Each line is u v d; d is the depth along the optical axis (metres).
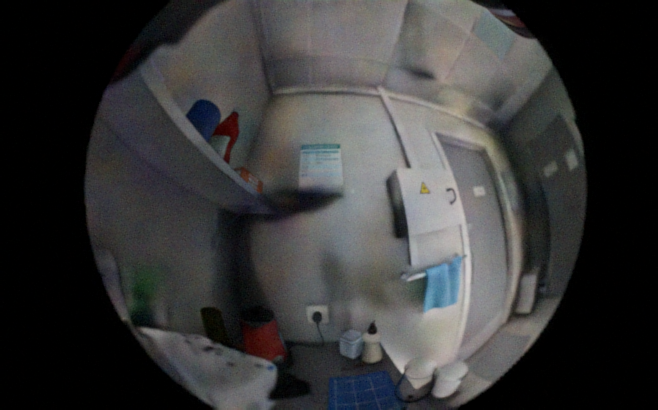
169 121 0.079
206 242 0.328
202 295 0.229
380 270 0.531
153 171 0.141
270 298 0.449
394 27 0.481
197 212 0.307
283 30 0.498
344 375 0.169
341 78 0.938
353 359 0.249
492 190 0.845
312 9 0.379
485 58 0.389
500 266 0.562
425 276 0.474
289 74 0.855
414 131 0.860
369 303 0.472
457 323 0.380
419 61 0.708
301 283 0.492
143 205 0.108
